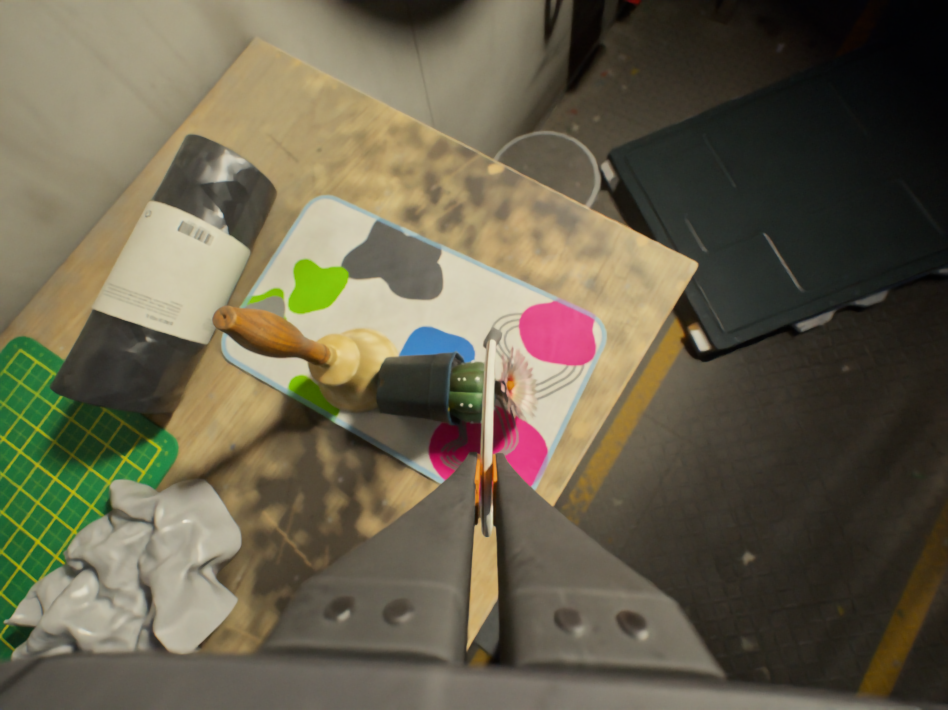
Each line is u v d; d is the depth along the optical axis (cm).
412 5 57.5
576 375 30.5
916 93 114.2
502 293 32.5
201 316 30.3
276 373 33.0
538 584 6.0
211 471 32.0
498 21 78.7
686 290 109.4
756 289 107.0
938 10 130.9
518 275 32.9
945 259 104.4
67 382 26.1
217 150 29.4
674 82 135.1
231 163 29.9
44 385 34.7
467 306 32.5
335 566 6.5
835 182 111.1
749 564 103.1
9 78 29.1
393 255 34.2
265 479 31.4
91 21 31.0
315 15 45.9
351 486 30.6
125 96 35.2
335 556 29.6
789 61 132.4
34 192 33.5
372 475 30.6
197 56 38.1
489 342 16.3
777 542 103.6
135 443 32.8
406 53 61.7
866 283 105.1
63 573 28.6
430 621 5.3
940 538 100.4
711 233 111.5
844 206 109.4
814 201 110.5
